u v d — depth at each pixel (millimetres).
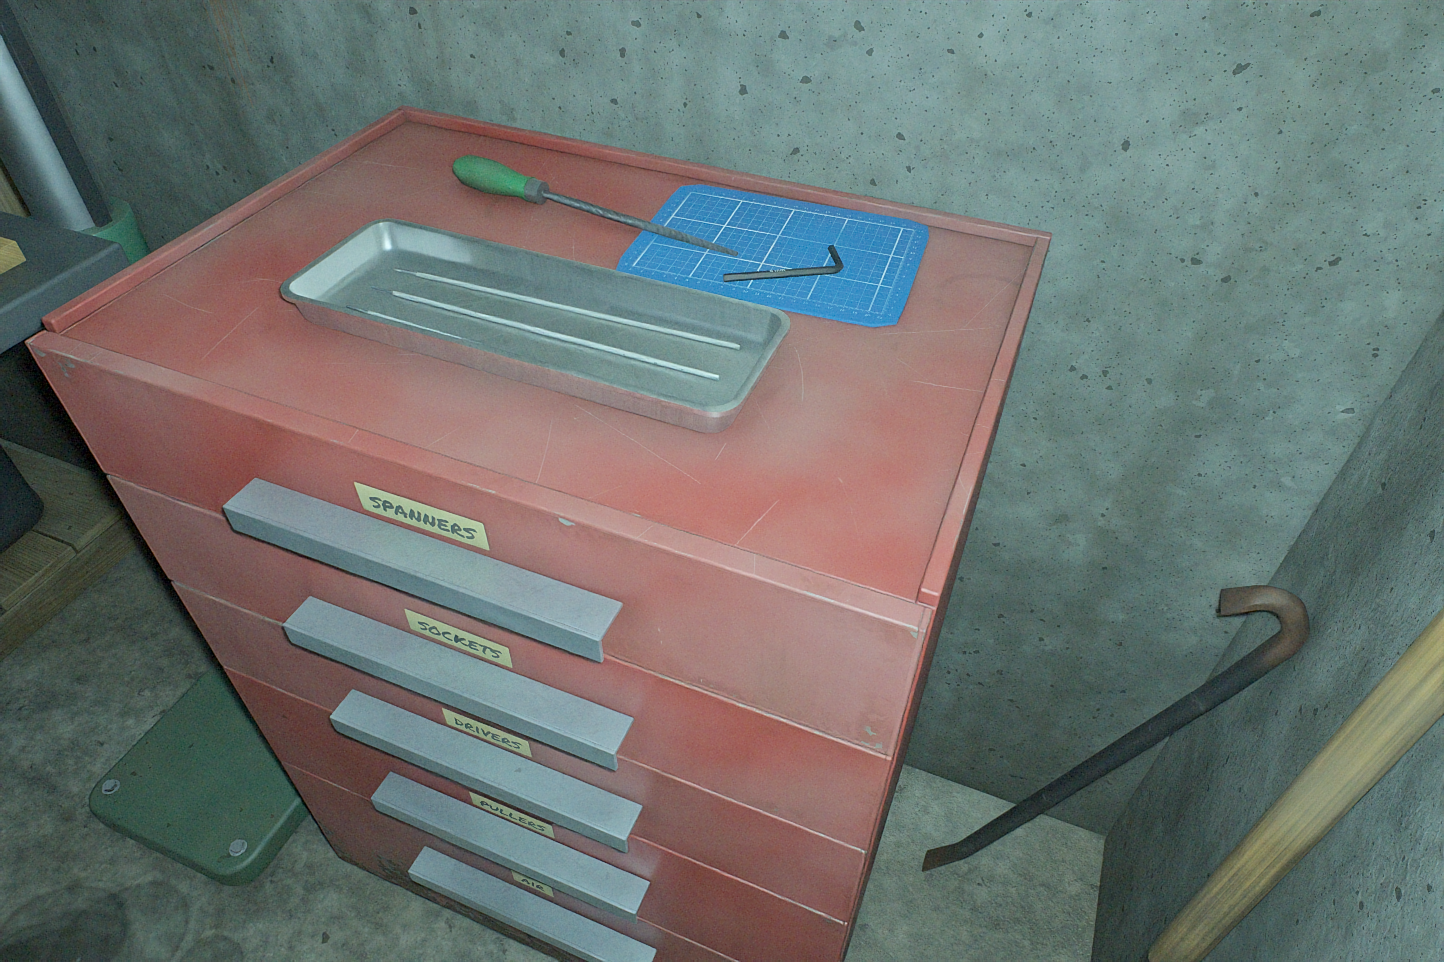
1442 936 519
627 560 571
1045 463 1006
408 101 1022
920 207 839
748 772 683
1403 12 647
